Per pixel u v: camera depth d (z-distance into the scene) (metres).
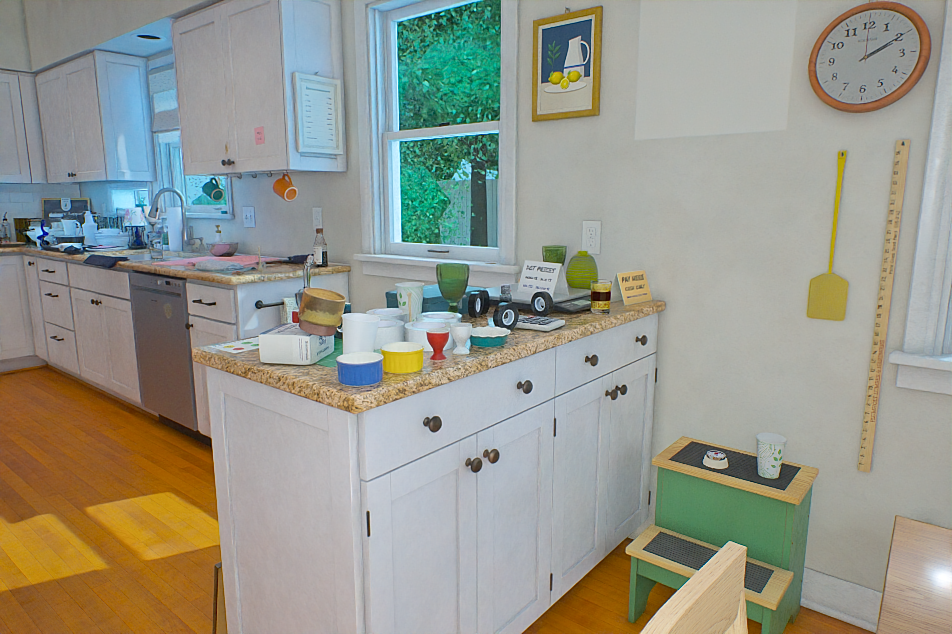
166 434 3.353
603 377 1.847
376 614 1.214
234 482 1.456
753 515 1.731
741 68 1.841
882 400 1.730
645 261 2.117
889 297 1.679
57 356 4.286
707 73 1.904
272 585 1.409
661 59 1.987
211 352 1.395
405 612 1.292
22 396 4.018
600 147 2.164
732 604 0.636
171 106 3.979
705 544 1.822
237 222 3.736
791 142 1.784
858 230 1.710
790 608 1.777
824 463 1.848
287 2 2.686
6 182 4.601
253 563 1.452
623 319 1.849
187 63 3.240
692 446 1.972
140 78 4.145
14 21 4.511
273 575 1.400
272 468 1.337
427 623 1.352
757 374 1.935
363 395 1.093
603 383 1.851
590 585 2.026
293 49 2.734
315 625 1.315
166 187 4.280
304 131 2.812
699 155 1.954
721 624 0.619
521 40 2.306
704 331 2.022
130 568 2.130
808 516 1.824
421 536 1.304
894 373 1.703
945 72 1.531
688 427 2.103
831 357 1.796
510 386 1.479
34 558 2.192
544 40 2.233
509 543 1.569
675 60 1.960
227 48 2.974
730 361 1.982
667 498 1.890
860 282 1.724
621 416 1.993
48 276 4.171
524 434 1.550
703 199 1.965
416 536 1.291
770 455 1.724
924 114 1.583
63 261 3.987
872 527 1.790
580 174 2.228
